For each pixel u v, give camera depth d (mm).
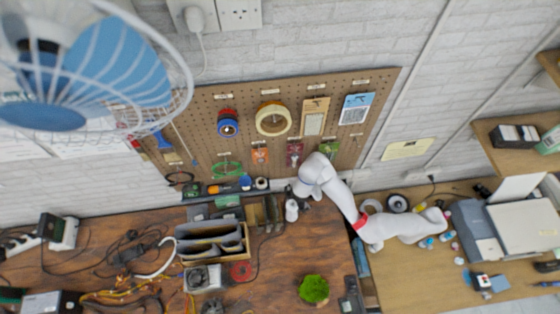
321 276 1230
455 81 887
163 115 796
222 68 709
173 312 1191
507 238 1369
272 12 598
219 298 1184
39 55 341
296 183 1063
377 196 1631
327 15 623
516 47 795
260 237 1337
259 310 1199
